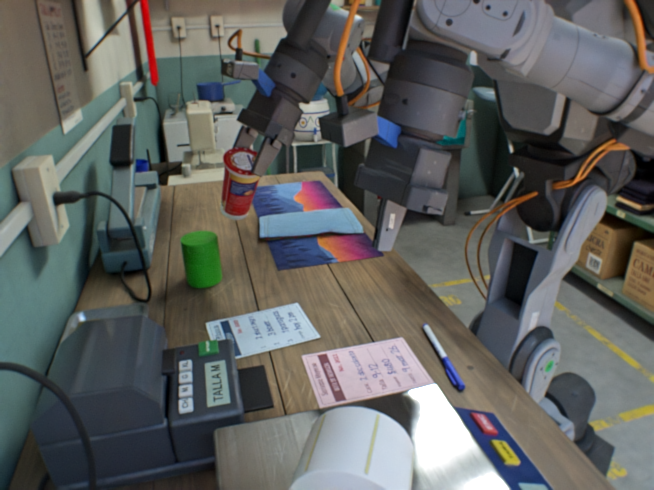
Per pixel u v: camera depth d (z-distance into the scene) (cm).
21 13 70.0
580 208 90.9
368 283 85.1
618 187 102.6
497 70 85.0
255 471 37.6
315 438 32.1
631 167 101.9
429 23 44.0
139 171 128.3
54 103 83.0
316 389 60.4
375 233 54.5
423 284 84.4
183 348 55.8
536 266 95.5
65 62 91.7
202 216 116.6
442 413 43.0
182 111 292.8
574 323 225.6
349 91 96.5
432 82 46.2
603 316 230.3
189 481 48.1
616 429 164.9
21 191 61.6
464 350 67.1
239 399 48.1
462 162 378.1
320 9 69.2
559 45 44.7
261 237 102.1
